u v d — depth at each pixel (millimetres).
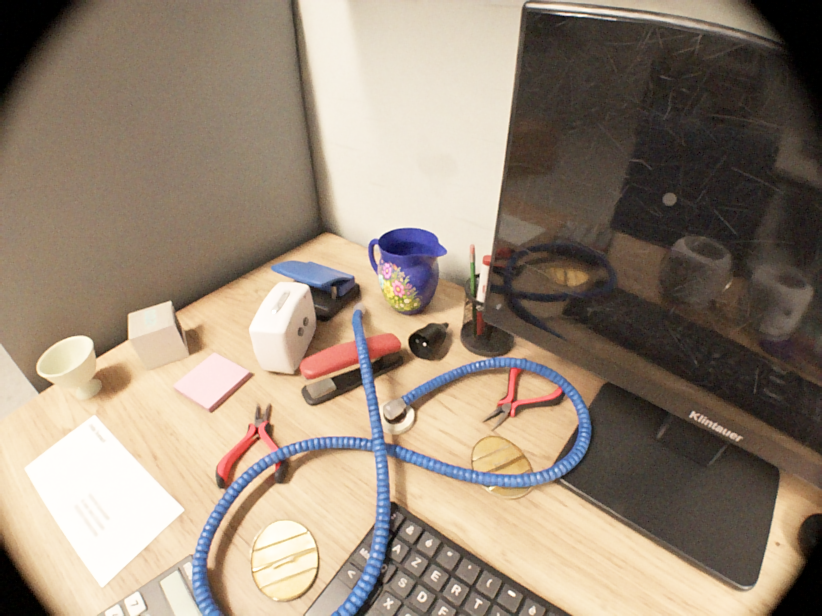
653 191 300
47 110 436
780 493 410
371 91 655
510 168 372
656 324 352
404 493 434
